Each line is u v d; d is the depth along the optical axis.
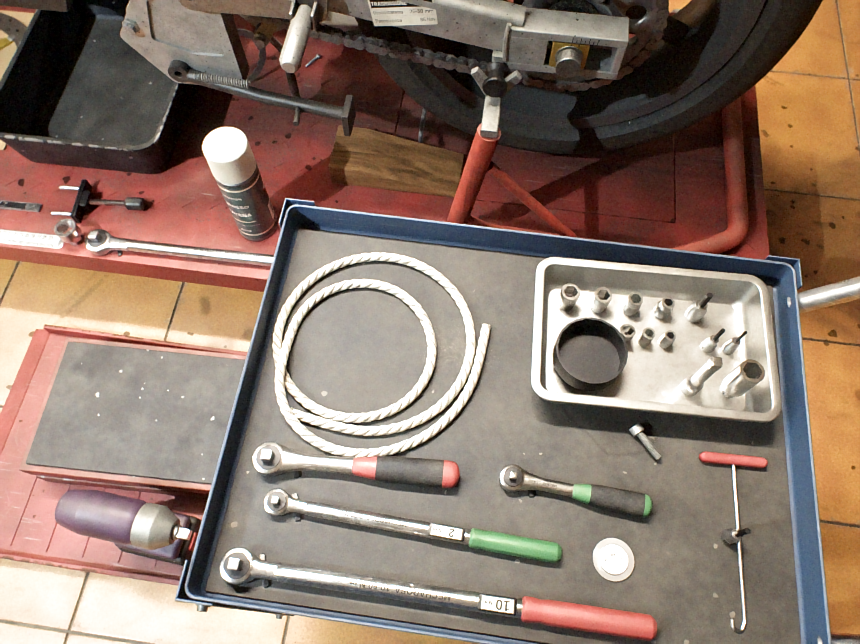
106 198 1.149
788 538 0.631
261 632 1.053
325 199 1.149
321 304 0.732
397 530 0.621
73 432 1.073
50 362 1.224
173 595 1.075
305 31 0.771
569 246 0.740
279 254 0.727
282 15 0.810
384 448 0.657
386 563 0.621
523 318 0.725
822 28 1.592
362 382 0.695
